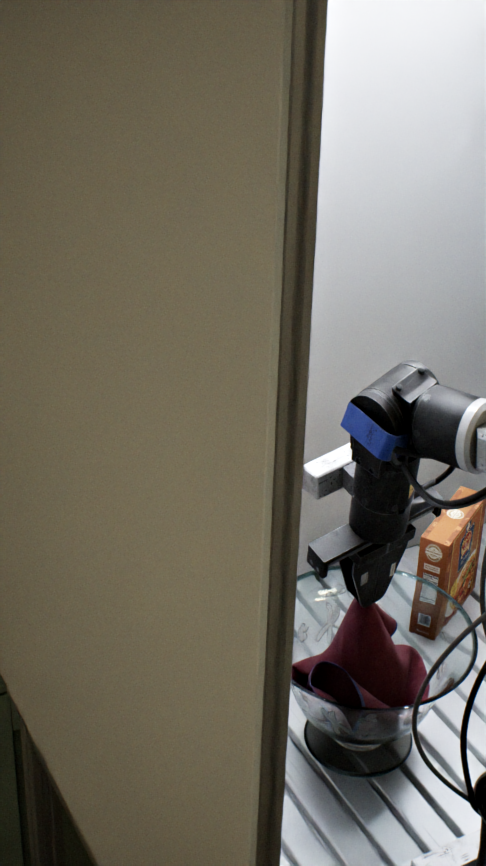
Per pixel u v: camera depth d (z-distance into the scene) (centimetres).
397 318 148.7
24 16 91.9
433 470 162.2
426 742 133.7
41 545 113.7
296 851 119.4
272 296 64.0
